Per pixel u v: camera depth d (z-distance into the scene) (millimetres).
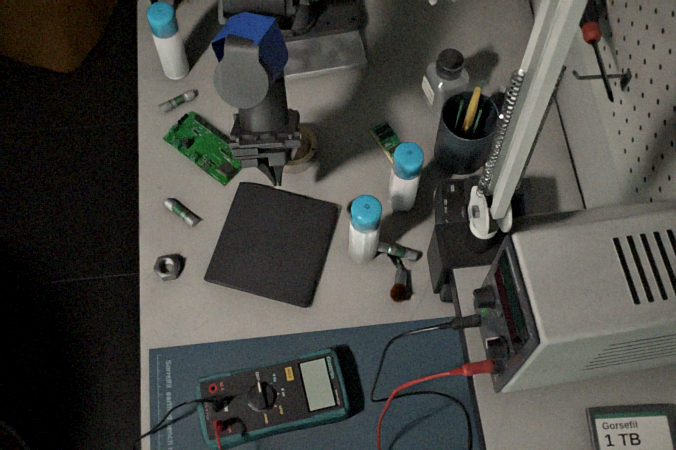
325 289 1046
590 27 893
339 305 1037
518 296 556
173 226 1079
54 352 1920
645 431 653
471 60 1206
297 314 1031
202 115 1154
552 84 491
